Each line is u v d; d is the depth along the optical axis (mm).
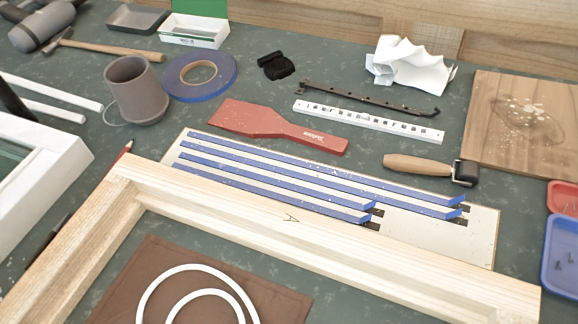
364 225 587
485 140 651
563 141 635
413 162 621
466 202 596
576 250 536
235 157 689
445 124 696
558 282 513
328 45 862
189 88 802
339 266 533
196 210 603
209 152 701
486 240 557
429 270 484
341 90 755
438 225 578
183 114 775
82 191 683
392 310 515
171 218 630
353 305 523
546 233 535
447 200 598
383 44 729
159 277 564
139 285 568
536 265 532
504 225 571
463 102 723
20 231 628
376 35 1117
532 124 662
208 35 914
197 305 542
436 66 770
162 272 577
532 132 652
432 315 502
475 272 477
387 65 761
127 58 724
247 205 566
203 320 529
